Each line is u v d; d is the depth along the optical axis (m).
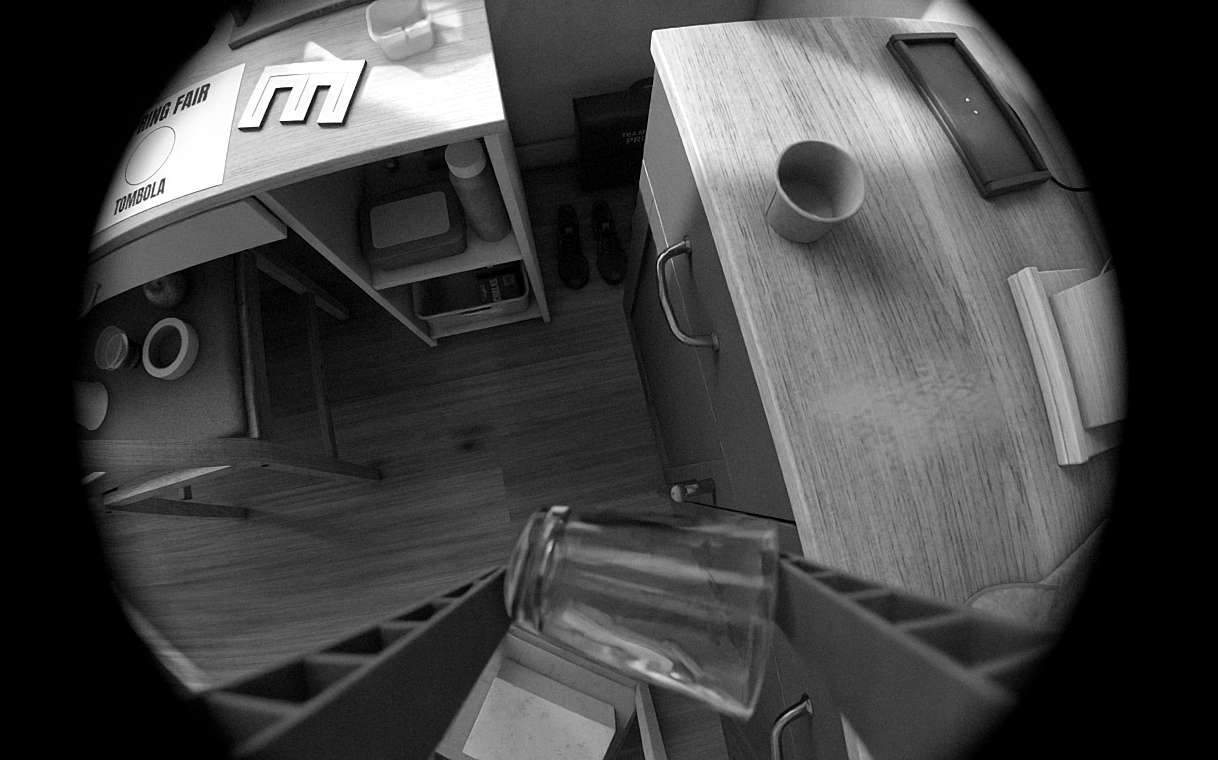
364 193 0.880
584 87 1.077
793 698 0.432
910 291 0.364
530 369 1.192
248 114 0.510
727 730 0.846
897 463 0.334
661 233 0.590
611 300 1.233
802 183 0.377
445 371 1.190
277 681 0.053
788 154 0.343
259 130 0.512
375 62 0.532
